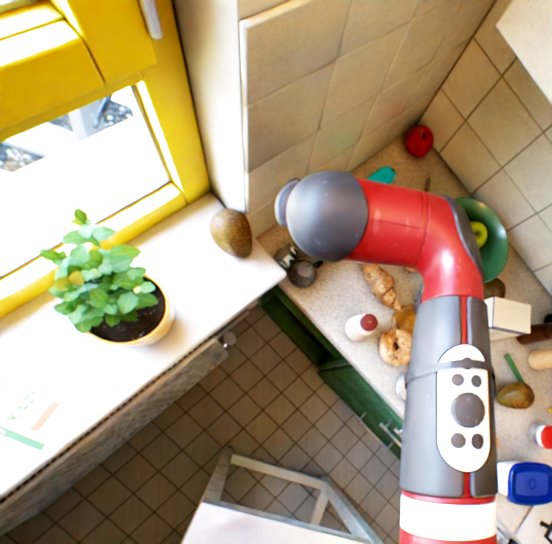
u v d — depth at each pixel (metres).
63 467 0.864
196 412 1.511
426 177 1.056
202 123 0.541
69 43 0.310
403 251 0.386
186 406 1.501
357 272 0.927
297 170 0.692
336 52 0.466
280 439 1.616
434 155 1.080
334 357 1.284
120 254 0.518
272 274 0.759
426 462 0.320
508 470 0.916
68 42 0.309
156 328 0.571
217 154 0.585
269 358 1.653
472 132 0.956
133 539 1.369
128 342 0.554
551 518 1.037
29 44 0.297
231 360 1.592
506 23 0.443
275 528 0.841
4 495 0.560
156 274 0.679
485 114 0.897
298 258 0.875
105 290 0.469
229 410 1.558
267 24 0.345
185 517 1.439
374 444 1.772
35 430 0.578
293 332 1.578
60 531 1.294
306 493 1.620
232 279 0.727
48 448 0.582
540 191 0.937
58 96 0.338
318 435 1.679
